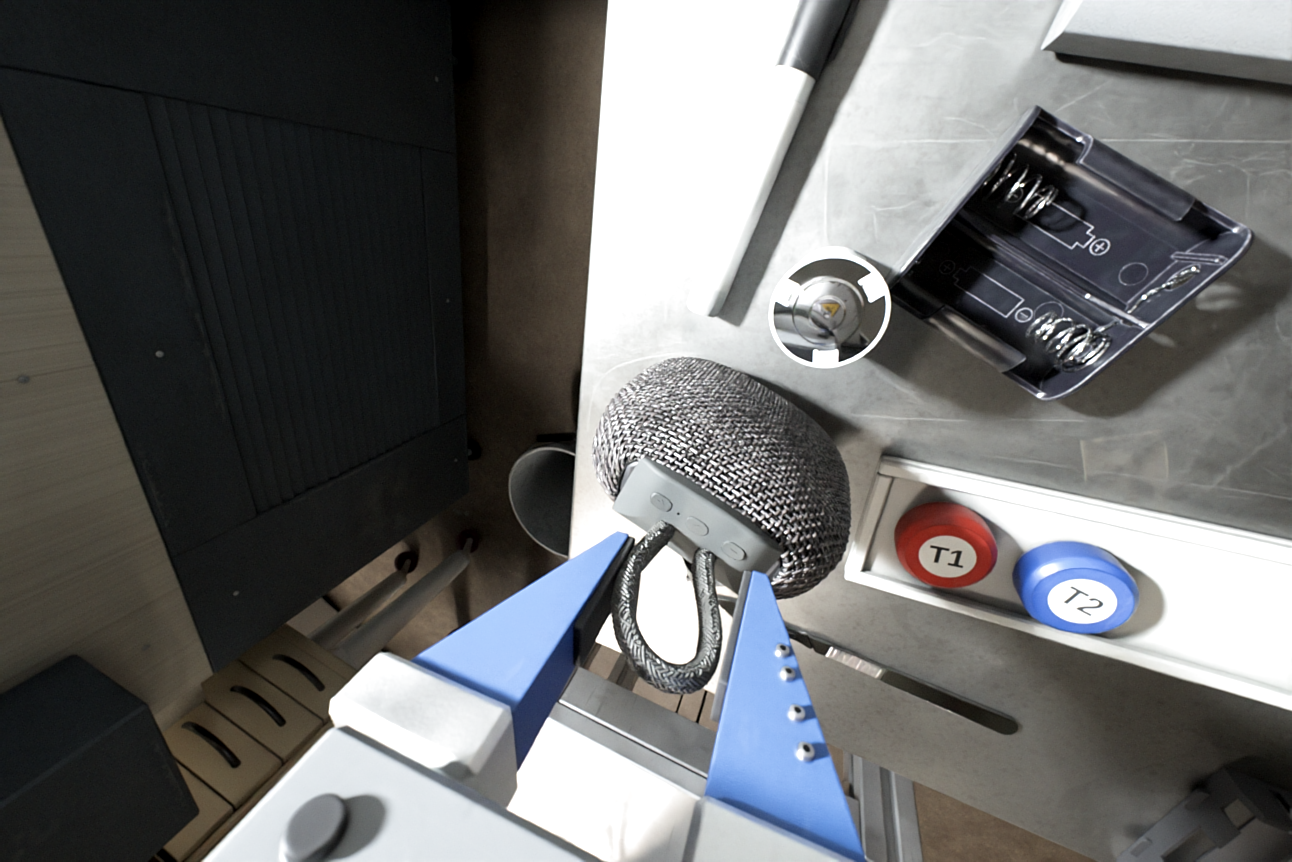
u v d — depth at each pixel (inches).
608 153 8.03
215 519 28.94
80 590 23.87
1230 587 6.79
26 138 18.77
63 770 19.97
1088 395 6.75
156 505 25.94
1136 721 8.09
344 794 2.14
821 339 5.61
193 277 25.10
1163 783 8.29
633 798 14.18
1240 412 6.21
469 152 42.88
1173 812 8.36
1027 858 47.34
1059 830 9.38
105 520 24.08
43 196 19.54
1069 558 6.95
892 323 7.34
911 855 12.57
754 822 2.56
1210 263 5.33
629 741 14.15
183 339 25.16
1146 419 6.60
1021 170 6.10
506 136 41.07
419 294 39.30
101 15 19.74
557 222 42.11
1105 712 8.23
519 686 3.30
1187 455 6.57
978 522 7.31
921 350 7.33
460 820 2.08
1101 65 5.59
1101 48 5.18
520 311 46.83
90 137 20.32
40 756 19.99
